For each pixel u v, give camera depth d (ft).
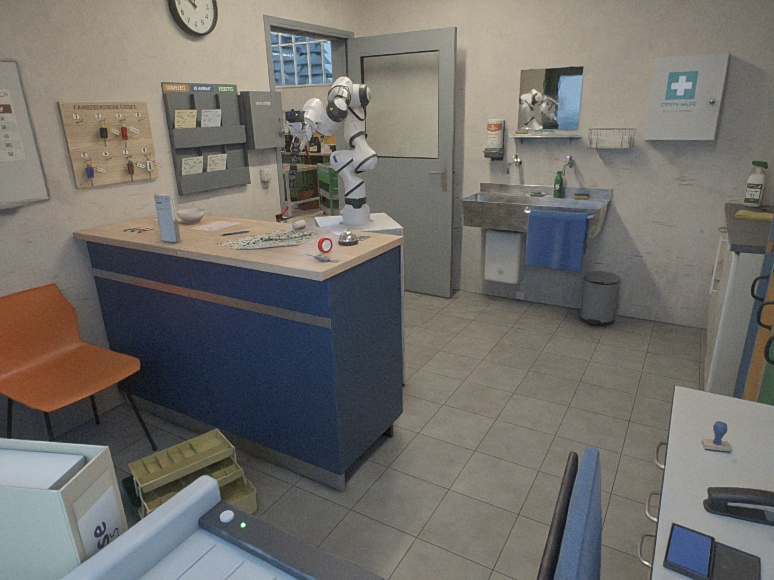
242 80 10.920
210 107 10.305
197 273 7.299
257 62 11.203
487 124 12.962
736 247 7.926
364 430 7.432
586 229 11.294
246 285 6.860
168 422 8.961
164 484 6.473
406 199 14.232
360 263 6.674
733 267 8.123
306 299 6.386
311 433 7.090
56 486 1.794
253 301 6.884
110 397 9.378
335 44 14.160
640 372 10.236
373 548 6.281
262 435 7.661
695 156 11.224
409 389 9.825
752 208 10.491
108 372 7.532
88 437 8.596
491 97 13.028
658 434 8.307
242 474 6.976
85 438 8.571
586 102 11.980
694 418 4.485
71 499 1.731
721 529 3.314
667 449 4.100
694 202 11.489
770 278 6.191
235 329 7.245
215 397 7.974
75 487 1.748
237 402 7.728
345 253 6.659
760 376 5.752
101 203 8.705
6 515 1.754
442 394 9.625
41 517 1.733
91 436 8.621
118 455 8.121
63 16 7.779
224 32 10.343
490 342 11.704
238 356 7.391
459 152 13.880
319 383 6.715
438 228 13.964
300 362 6.778
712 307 10.700
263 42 11.266
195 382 8.125
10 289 7.709
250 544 1.957
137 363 7.699
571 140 12.386
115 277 8.357
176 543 2.008
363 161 8.864
